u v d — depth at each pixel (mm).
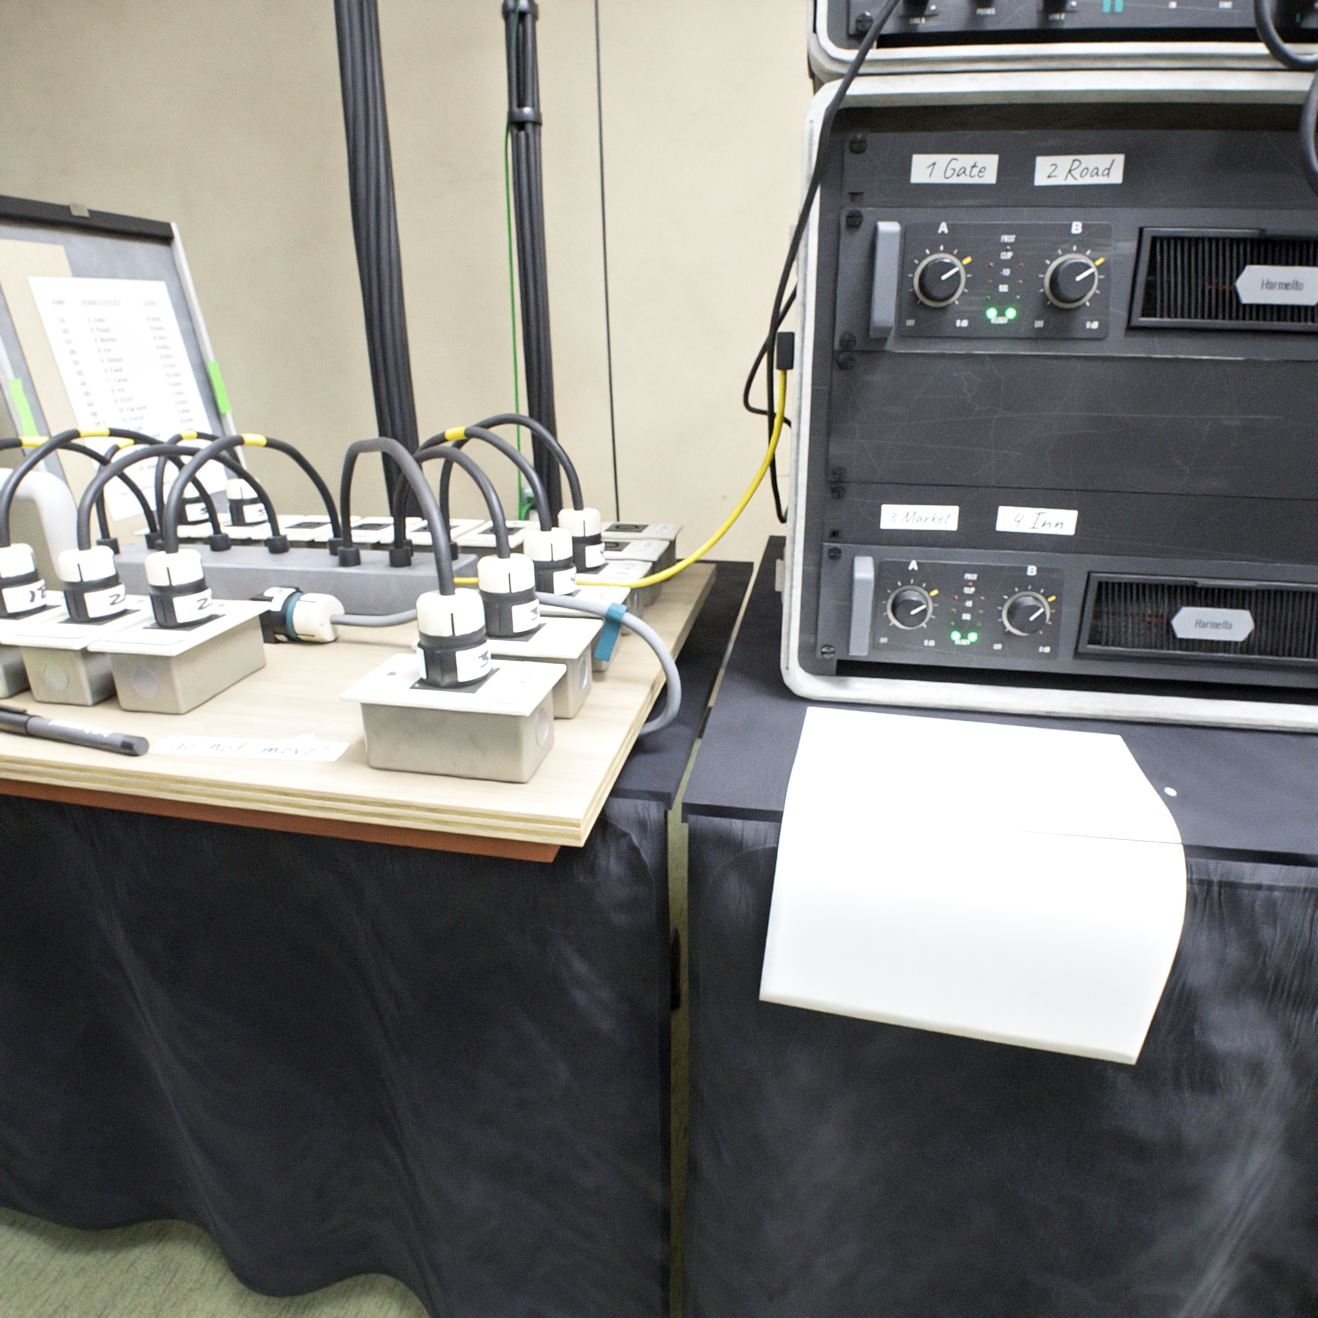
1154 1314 515
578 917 626
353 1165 830
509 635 558
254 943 717
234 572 798
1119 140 489
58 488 814
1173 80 453
